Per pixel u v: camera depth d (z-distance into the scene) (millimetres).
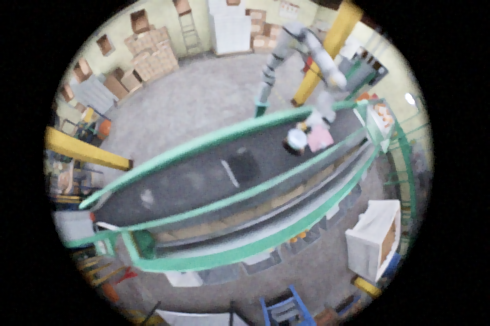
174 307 619
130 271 769
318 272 917
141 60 1313
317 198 540
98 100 1364
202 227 666
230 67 2088
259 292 872
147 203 474
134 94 1964
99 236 240
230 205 552
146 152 1461
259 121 546
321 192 559
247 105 1706
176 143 1504
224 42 1884
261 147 582
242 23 1405
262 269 688
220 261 363
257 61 2223
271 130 614
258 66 2129
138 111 1740
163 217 461
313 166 588
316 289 779
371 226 741
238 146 580
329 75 235
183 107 1704
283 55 365
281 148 584
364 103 696
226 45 1994
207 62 2204
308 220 427
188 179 525
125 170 1273
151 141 1517
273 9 1237
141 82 1943
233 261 344
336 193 495
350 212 1198
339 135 635
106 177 1296
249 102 1727
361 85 452
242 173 532
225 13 1177
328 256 999
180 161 551
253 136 599
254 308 734
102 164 801
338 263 916
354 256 774
